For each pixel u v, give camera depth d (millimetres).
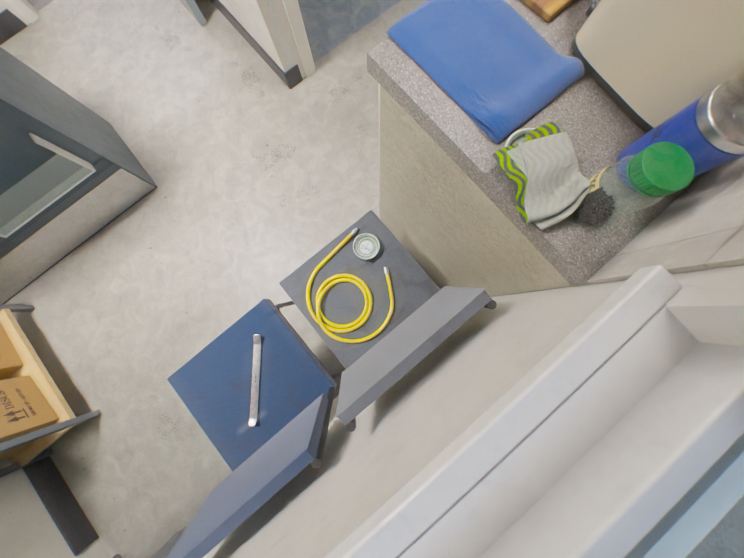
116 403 1267
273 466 521
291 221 1375
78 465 1232
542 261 462
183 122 1459
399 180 734
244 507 473
